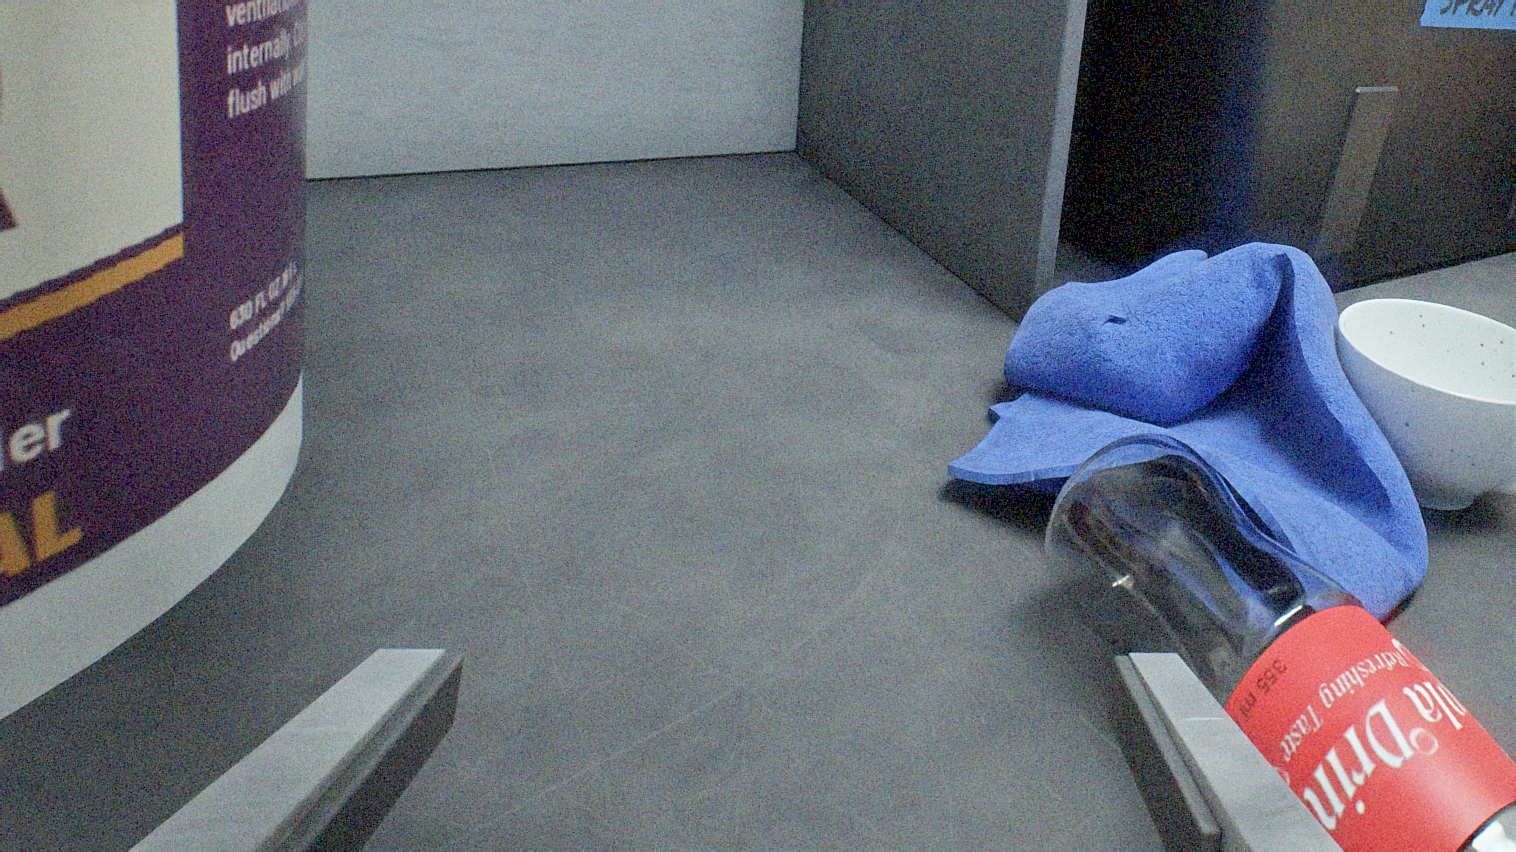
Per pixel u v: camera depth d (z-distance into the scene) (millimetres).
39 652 232
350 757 83
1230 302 386
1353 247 589
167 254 244
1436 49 565
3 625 224
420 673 97
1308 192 540
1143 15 536
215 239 258
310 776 79
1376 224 595
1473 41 586
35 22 205
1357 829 195
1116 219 583
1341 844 195
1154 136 543
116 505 242
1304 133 519
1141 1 536
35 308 216
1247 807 88
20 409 217
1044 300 426
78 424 229
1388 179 585
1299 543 296
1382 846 191
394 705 91
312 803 77
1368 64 531
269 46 272
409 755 91
